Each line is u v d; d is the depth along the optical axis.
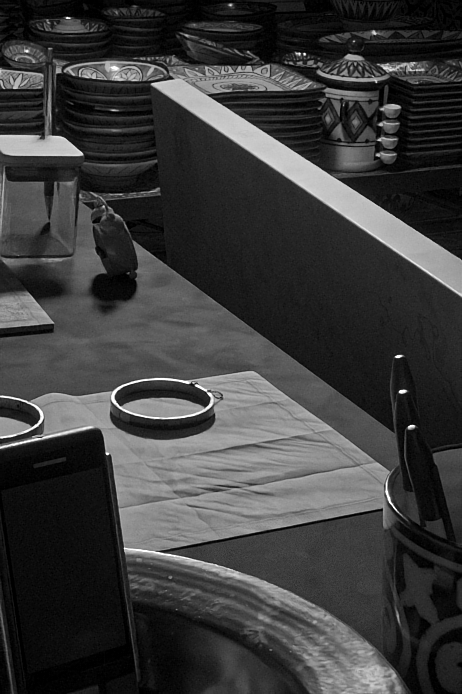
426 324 1.023
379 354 1.102
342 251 1.123
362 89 2.443
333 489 0.921
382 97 2.516
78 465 0.655
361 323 1.119
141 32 2.783
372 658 0.678
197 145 1.364
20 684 0.645
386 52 2.680
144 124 2.302
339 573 0.836
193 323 1.155
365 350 1.123
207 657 0.699
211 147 1.332
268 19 2.940
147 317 1.161
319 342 1.200
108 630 0.664
